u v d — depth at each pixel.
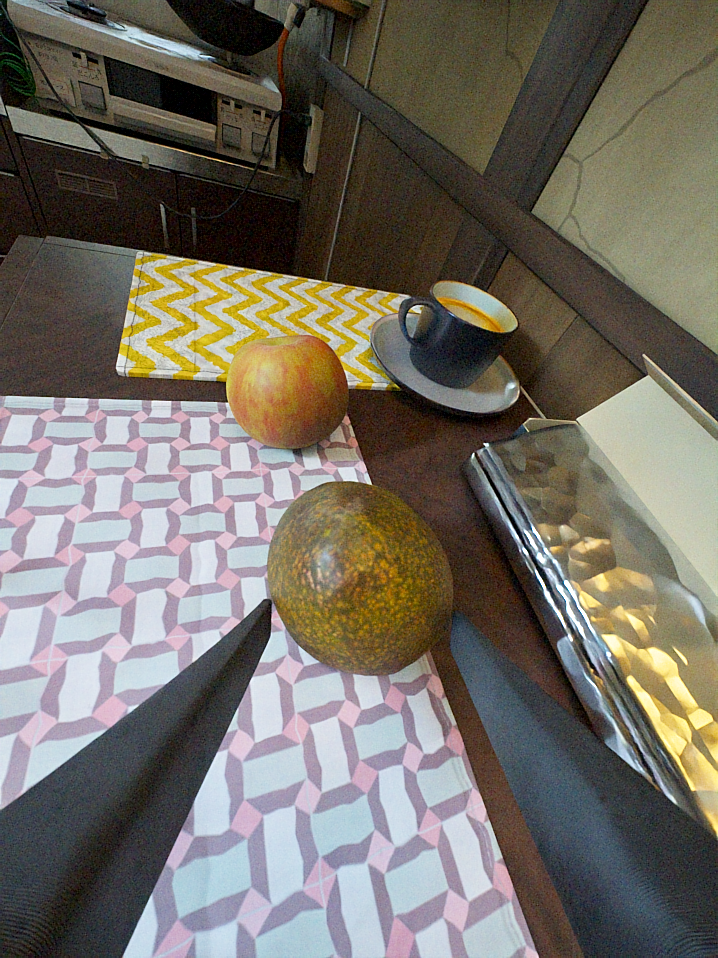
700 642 0.173
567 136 0.320
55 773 0.062
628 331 0.279
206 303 0.312
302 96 1.111
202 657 0.100
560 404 0.344
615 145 0.288
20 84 0.955
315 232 1.053
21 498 0.175
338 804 0.139
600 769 0.069
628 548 0.201
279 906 0.119
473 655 0.118
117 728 0.072
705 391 0.237
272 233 1.249
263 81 1.086
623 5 0.272
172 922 0.111
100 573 0.165
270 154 1.133
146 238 1.169
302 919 0.118
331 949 0.116
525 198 0.364
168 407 0.235
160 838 0.065
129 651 0.150
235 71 1.039
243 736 0.143
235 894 0.118
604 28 0.288
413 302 0.273
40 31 0.837
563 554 0.203
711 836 0.057
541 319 0.359
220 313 0.309
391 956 0.119
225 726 0.098
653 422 0.240
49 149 0.957
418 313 0.378
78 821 0.054
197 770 0.080
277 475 0.225
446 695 0.175
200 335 0.283
